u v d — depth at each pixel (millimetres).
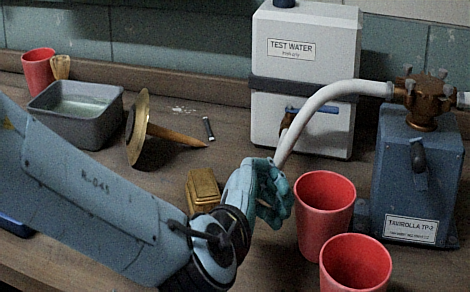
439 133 750
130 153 998
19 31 1465
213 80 1271
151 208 458
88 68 1383
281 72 1015
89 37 1386
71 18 1387
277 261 776
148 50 1338
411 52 1120
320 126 1024
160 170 1012
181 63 1319
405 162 744
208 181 901
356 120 1183
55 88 1205
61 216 383
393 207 773
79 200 392
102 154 1064
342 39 954
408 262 758
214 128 1174
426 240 771
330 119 1012
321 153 1041
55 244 797
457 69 1095
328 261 661
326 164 1032
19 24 1457
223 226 542
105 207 411
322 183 812
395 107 835
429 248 784
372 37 1140
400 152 742
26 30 1455
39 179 367
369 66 1163
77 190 393
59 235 395
